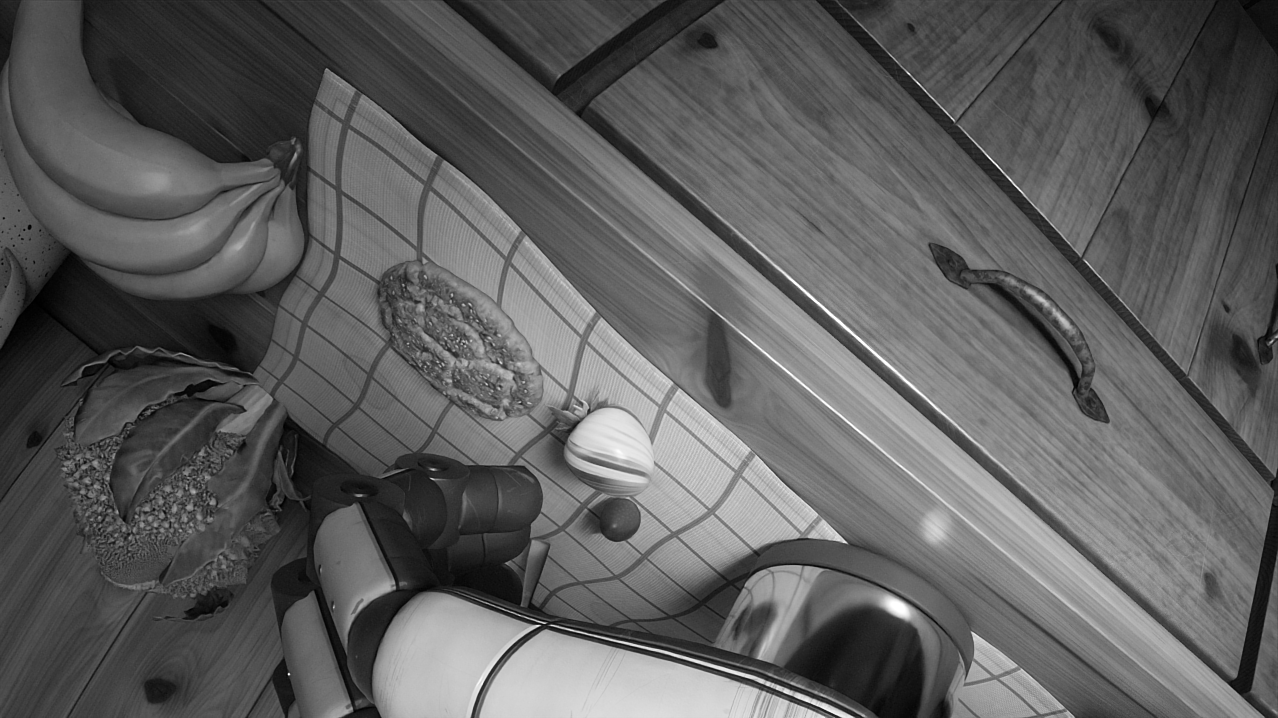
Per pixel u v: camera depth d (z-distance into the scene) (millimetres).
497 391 374
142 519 347
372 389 410
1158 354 594
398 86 247
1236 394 649
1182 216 644
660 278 316
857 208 409
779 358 347
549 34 293
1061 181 539
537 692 126
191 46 225
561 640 132
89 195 195
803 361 356
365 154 273
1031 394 482
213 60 232
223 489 385
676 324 336
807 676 402
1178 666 511
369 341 374
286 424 460
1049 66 553
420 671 121
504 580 235
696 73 347
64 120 176
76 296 374
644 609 558
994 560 433
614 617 584
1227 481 616
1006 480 462
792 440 386
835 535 440
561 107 283
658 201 313
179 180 217
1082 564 466
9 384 370
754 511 438
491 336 344
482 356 355
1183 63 705
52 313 394
